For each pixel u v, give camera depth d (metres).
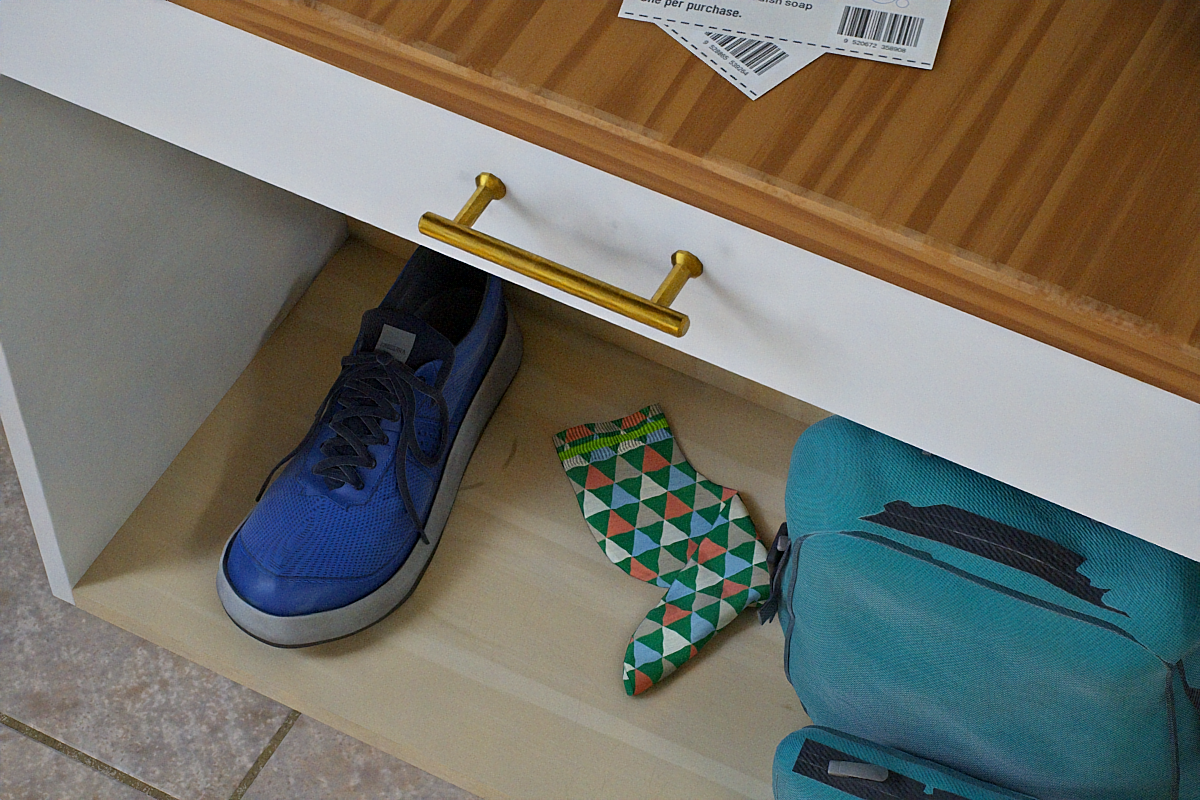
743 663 1.857
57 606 2.058
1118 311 1.157
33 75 1.455
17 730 1.999
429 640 1.874
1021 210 1.188
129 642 2.038
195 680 2.018
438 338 1.890
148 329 1.867
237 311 1.968
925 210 1.190
